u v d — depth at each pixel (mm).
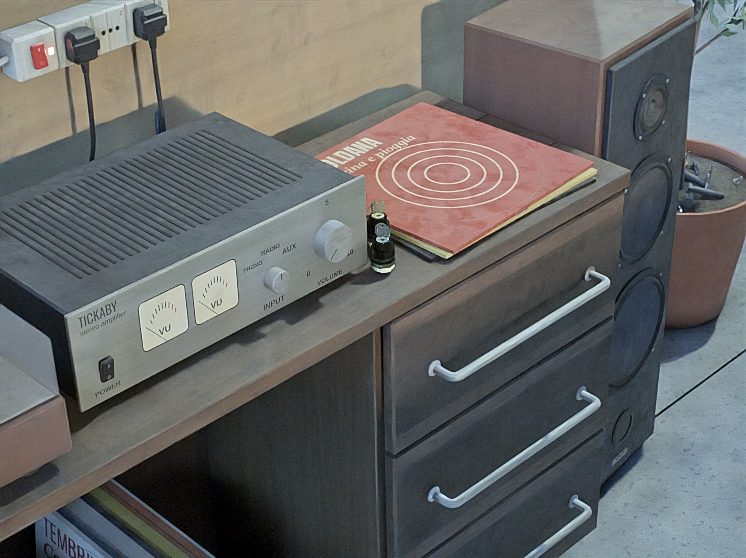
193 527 2245
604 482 2586
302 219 1681
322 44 2144
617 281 2299
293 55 2109
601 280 2020
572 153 2068
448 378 1830
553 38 2122
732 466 2618
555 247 1953
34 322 1553
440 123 2121
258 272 1661
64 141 1871
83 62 1771
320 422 1939
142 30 1817
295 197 1694
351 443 1904
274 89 2107
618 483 2583
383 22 2221
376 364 1799
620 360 2408
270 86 2099
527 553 2220
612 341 2355
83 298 1514
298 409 1967
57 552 1941
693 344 2950
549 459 2160
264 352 1656
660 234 2363
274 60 2086
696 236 2836
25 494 1451
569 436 2178
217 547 2306
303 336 1683
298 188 1712
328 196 1699
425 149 2050
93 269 1563
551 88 2126
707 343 2952
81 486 1479
